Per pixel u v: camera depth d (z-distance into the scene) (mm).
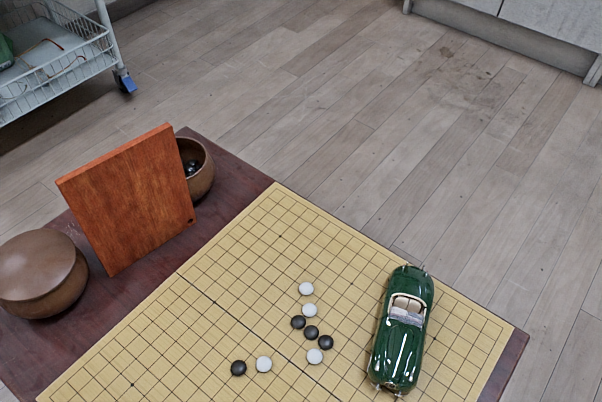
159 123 1270
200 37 1535
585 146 1257
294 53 1492
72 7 1445
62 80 1160
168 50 1484
